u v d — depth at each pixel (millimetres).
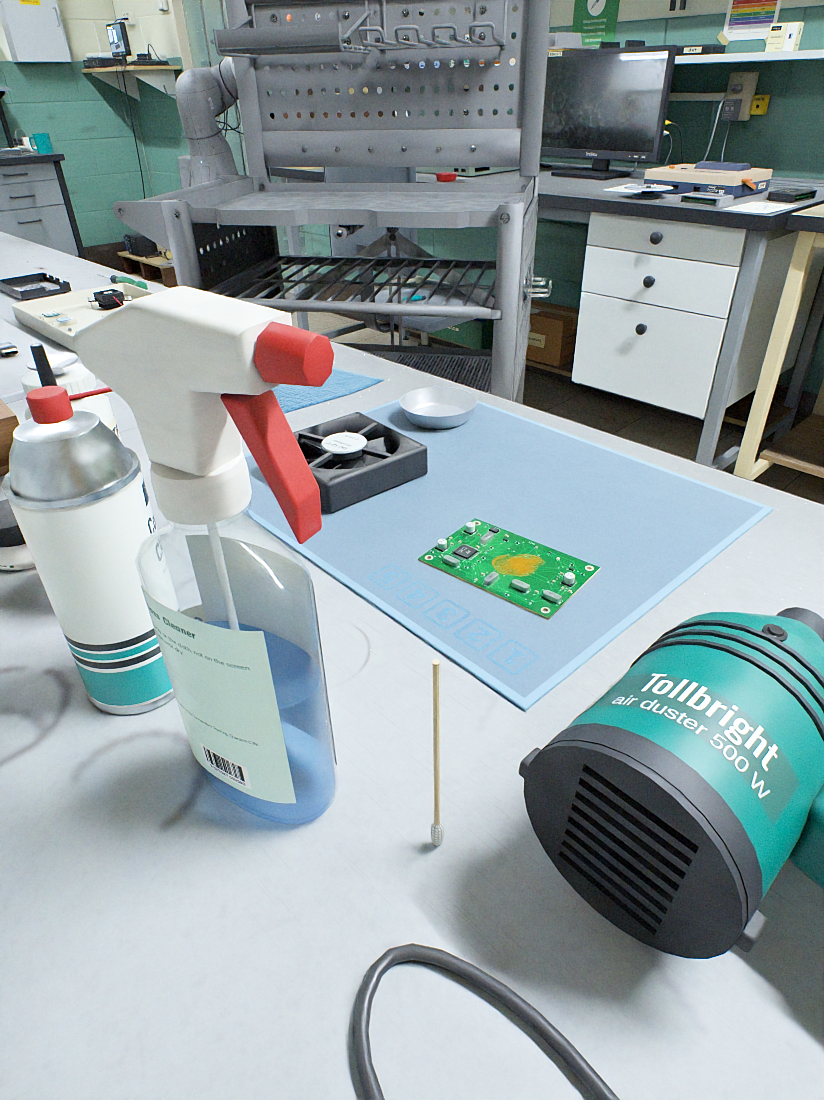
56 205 3740
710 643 254
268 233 1644
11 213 3612
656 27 2109
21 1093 210
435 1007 227
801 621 305
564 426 605
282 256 1659
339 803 292
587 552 439
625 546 444
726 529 458
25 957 243
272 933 248
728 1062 213
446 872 266
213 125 2682
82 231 4494
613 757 211
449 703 338
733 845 197
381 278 3434
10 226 3631
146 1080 212
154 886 263
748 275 1593
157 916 254
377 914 253
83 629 304
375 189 1532
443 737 320
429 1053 216
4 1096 209
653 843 213
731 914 201
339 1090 209
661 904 226
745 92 1979
